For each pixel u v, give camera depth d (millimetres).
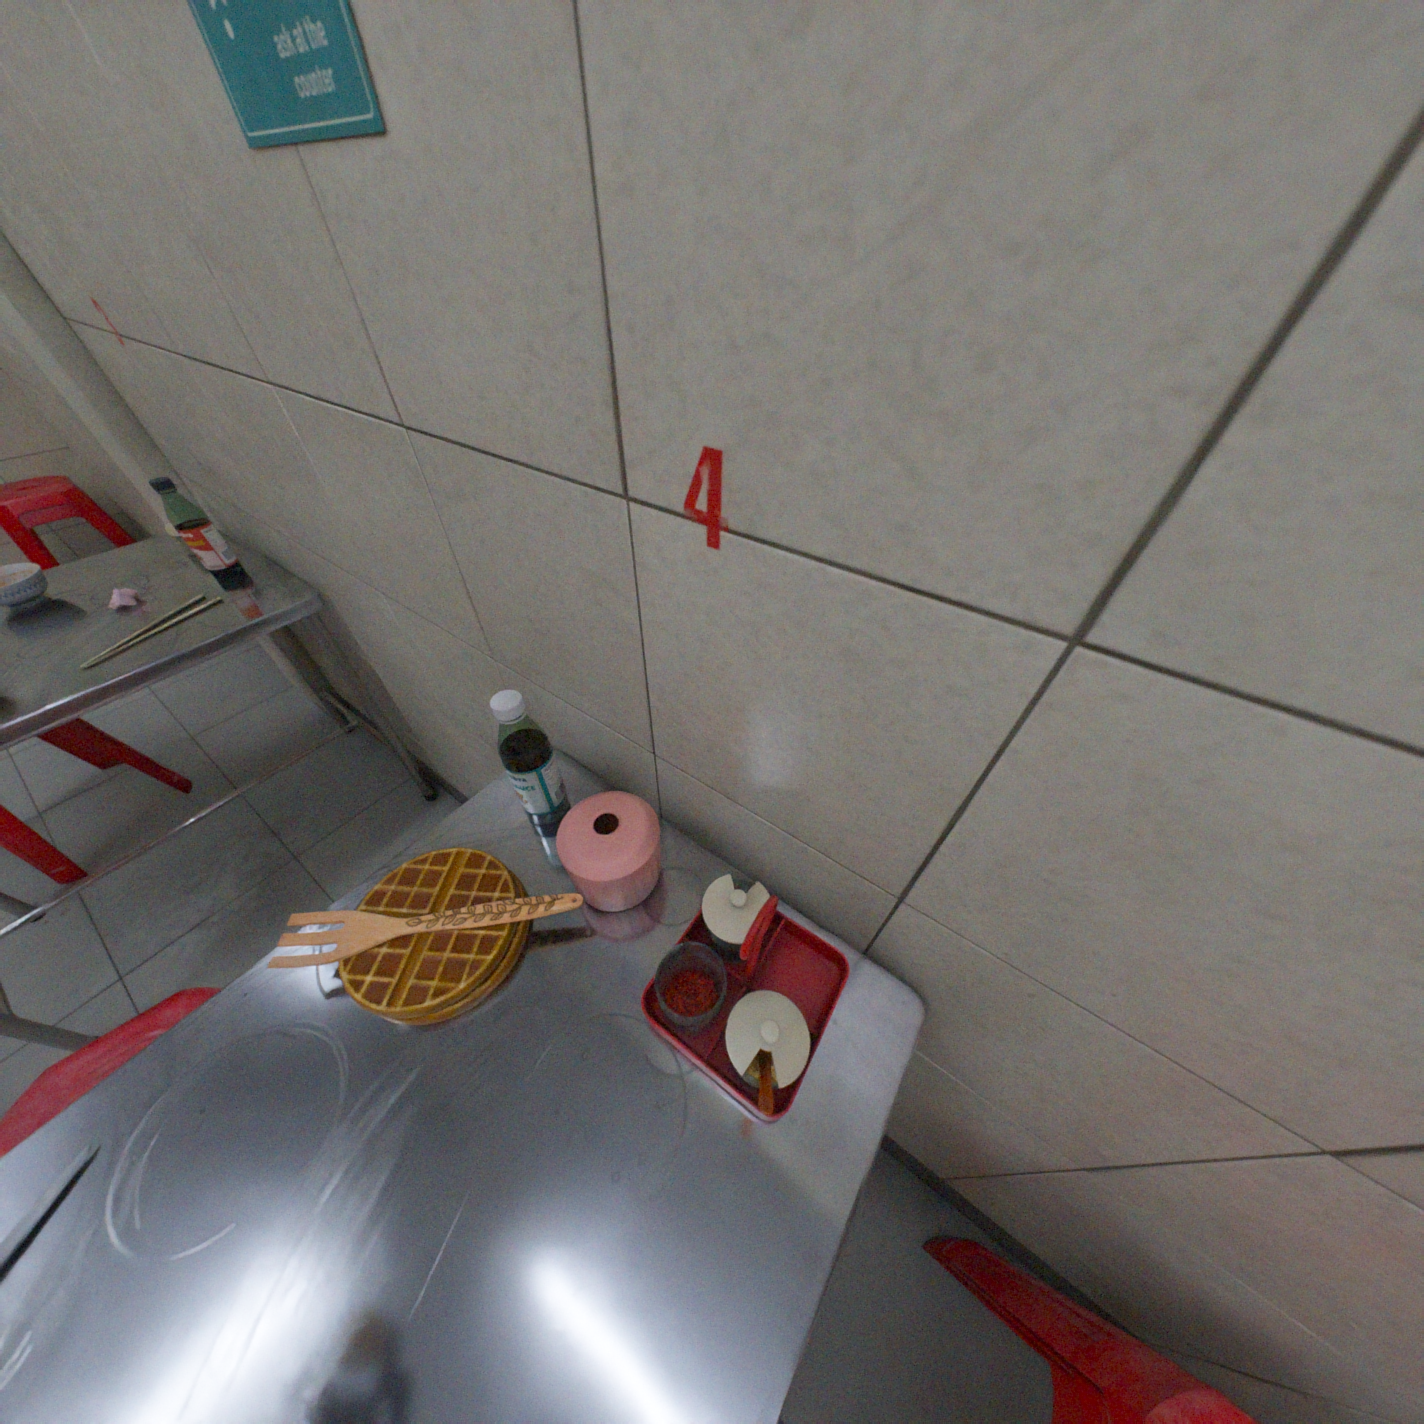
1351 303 148
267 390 637
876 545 278
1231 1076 348
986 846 359
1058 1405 532
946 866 397
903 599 287
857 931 544
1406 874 221
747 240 230
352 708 1762
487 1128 428
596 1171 410
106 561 1129
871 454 252
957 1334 819
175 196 499
